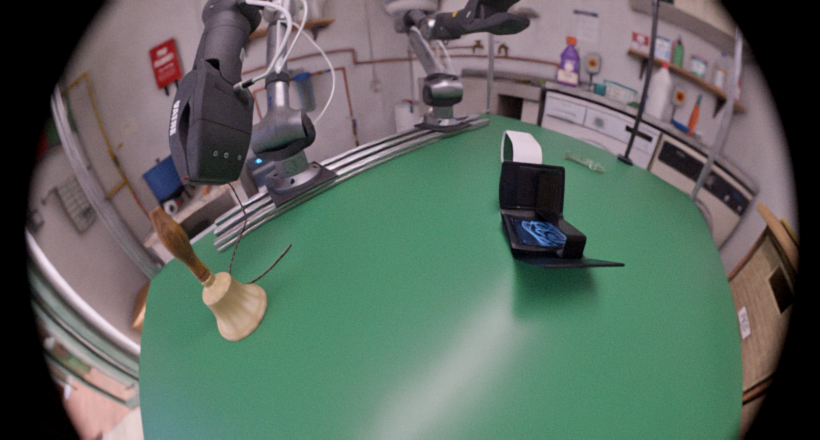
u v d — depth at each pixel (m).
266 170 1.228
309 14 0.961
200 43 0.104
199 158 0.127
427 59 0.521
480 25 0.269
